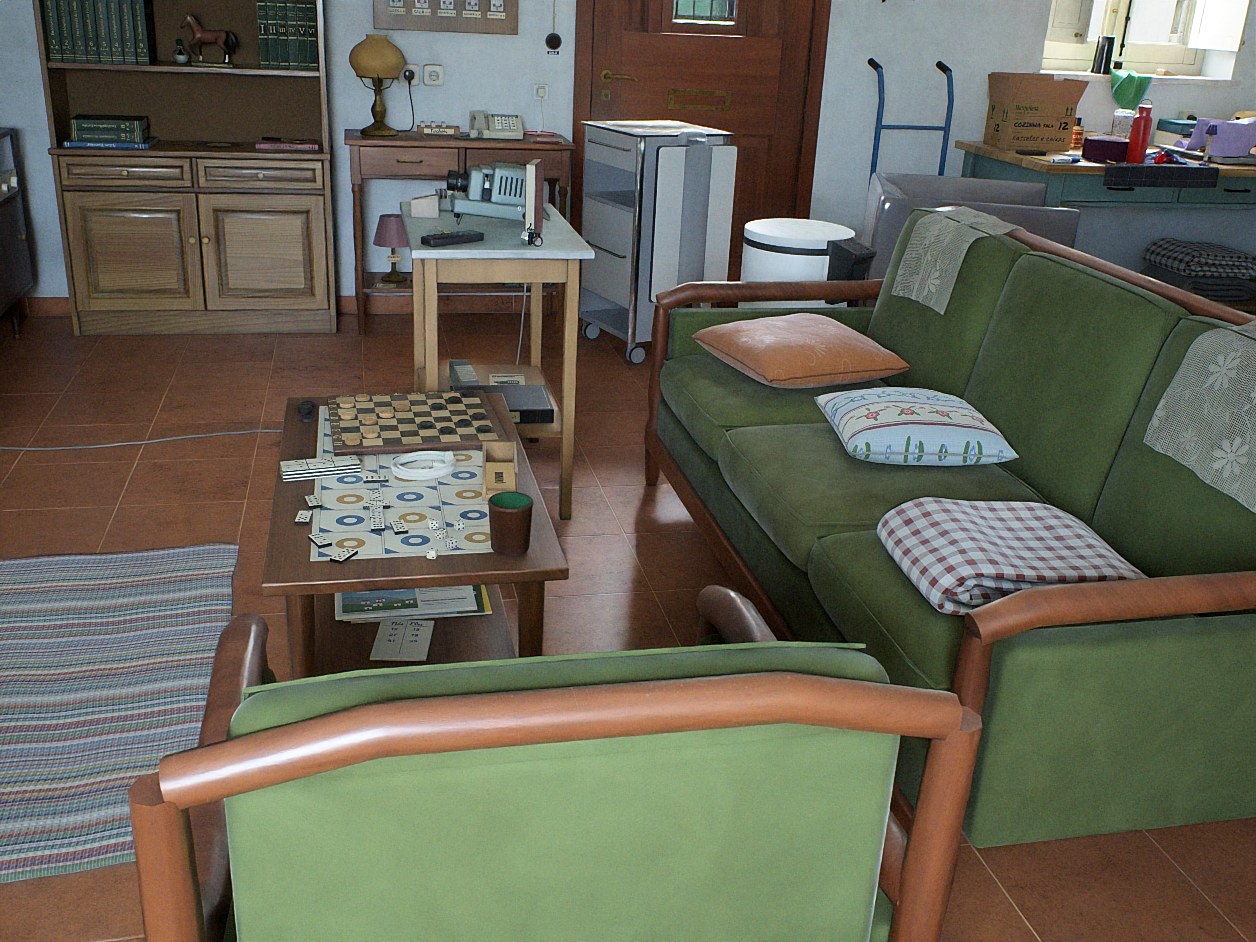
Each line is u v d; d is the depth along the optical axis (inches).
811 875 40.99
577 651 104.37
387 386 170.06
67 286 182.44
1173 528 84.77
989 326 111.99
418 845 37.08
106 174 177.45
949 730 39.14
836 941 42.39
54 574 112.60
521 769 36.94
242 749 34.32
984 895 78.03
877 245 169.63
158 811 33.89
